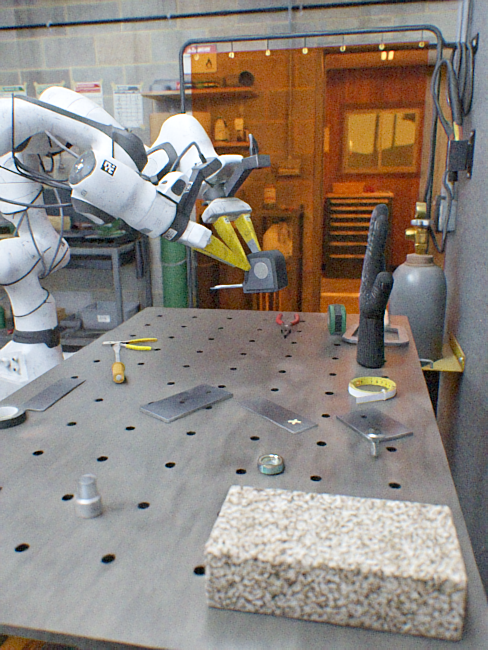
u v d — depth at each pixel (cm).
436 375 184.4
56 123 103.2
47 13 401.4
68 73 409.9
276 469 76.4
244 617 52.3
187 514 68.2
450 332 198.6
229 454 82.5
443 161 687.6
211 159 107.9
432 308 176.3
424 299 175.2
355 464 79.2
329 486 73.8
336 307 141.3
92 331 415.0
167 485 74.5
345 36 367.8
